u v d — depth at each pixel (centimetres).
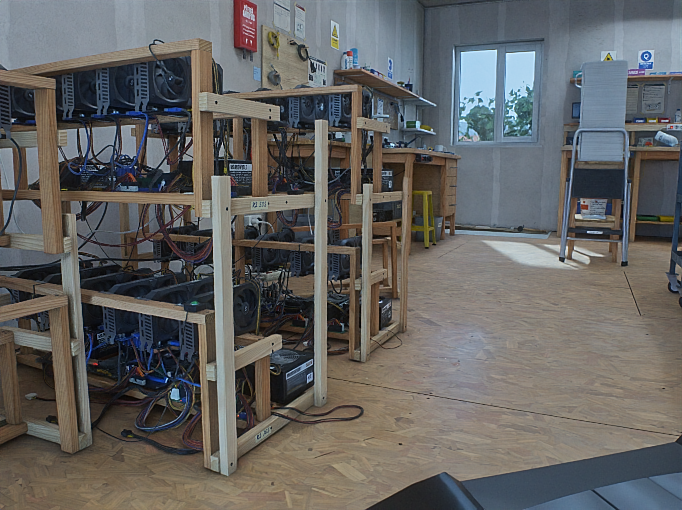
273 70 337.4
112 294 121.2
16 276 140.0
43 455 114.0
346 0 430.1
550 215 596.2
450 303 257.9
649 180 550.6
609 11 544.6
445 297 270.5
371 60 486.4
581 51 561.0
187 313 106.7
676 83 528.4
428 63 629.9
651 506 32.9
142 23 238.6
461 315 236.0
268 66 332.0
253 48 310.8
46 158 105.3
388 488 104.6
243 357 113.5
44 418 131.6
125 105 119.1
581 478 37.6
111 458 113.9
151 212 253.3
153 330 118.2
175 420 128.3
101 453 115.8
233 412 108.4
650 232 556.5
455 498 34.1
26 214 194.8
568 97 572.5
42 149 105.4
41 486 102.4
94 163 157.1
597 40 553.2
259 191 117.5
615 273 340.5
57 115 132.2
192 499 100.0
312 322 201.5
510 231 580.2
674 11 520.2
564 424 131.8
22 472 107.0
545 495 35.6
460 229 602.1
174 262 270.2
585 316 234.8
